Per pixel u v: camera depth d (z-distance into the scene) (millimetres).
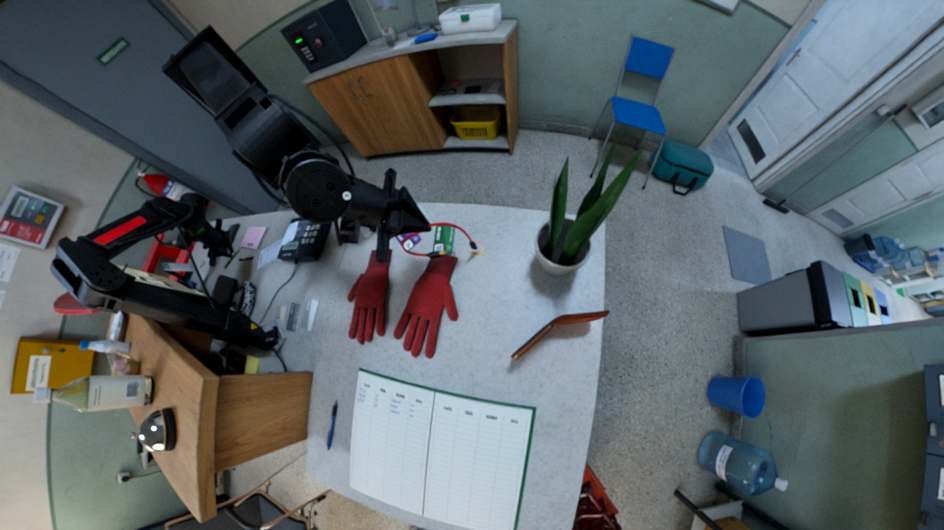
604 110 1161
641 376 1087
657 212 1325
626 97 1097
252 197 1181
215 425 168
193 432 132
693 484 915
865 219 939
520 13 700
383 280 426
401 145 1353
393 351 407
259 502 509
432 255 426
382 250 248
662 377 1080
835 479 335
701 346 1111
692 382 1064
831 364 486
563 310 420
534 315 419
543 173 1403
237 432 203
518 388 389
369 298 415
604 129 1402
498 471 342
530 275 437
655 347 1120
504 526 314
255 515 467
